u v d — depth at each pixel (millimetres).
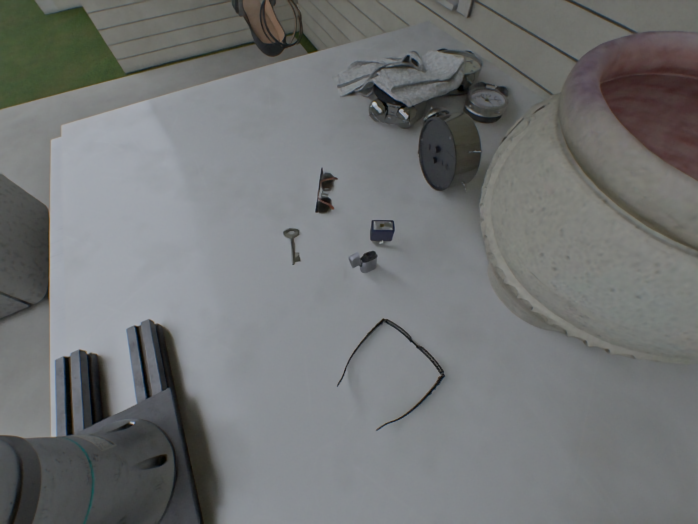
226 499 402
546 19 918
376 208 651
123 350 507
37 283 1462
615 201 258
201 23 2563
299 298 548
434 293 548
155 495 350
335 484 408
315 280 566
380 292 551
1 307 1389
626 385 462
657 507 386
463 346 499
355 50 995
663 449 418
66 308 548
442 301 540
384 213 644
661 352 292
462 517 387
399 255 590
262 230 628
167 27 2485
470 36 1195
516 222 332
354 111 826
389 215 641
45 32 3090
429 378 475
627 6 736
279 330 519
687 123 403
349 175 703
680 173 213
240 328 522
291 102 854
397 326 491
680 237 227
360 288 556
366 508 394
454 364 484
